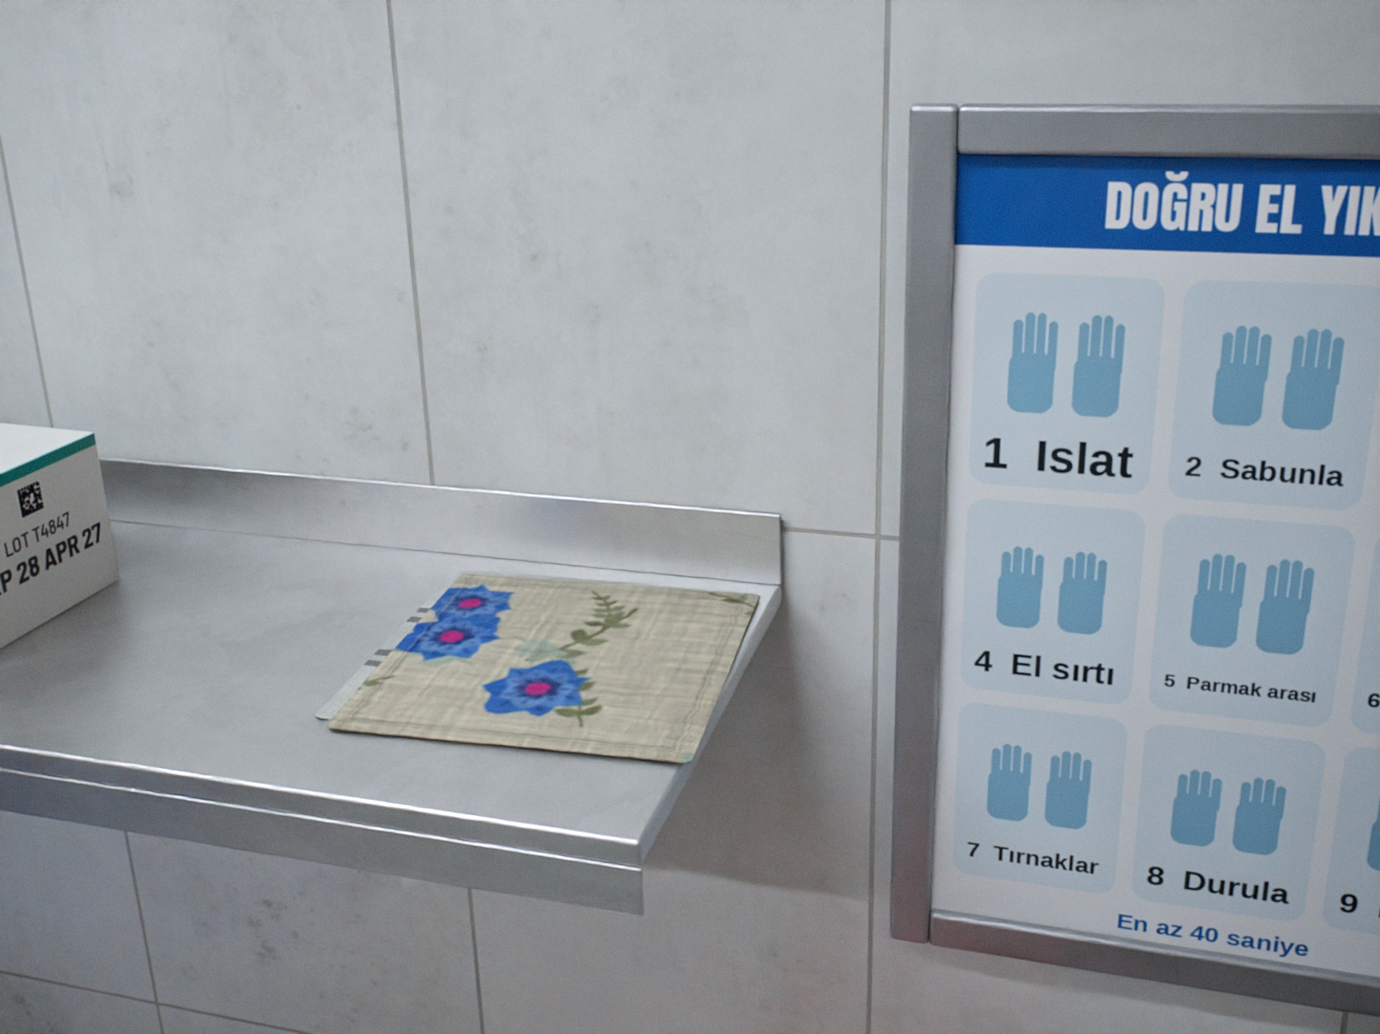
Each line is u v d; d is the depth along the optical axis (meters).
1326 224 0.619
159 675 0.672
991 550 0.710
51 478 0.724
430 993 0.922
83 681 0.668
